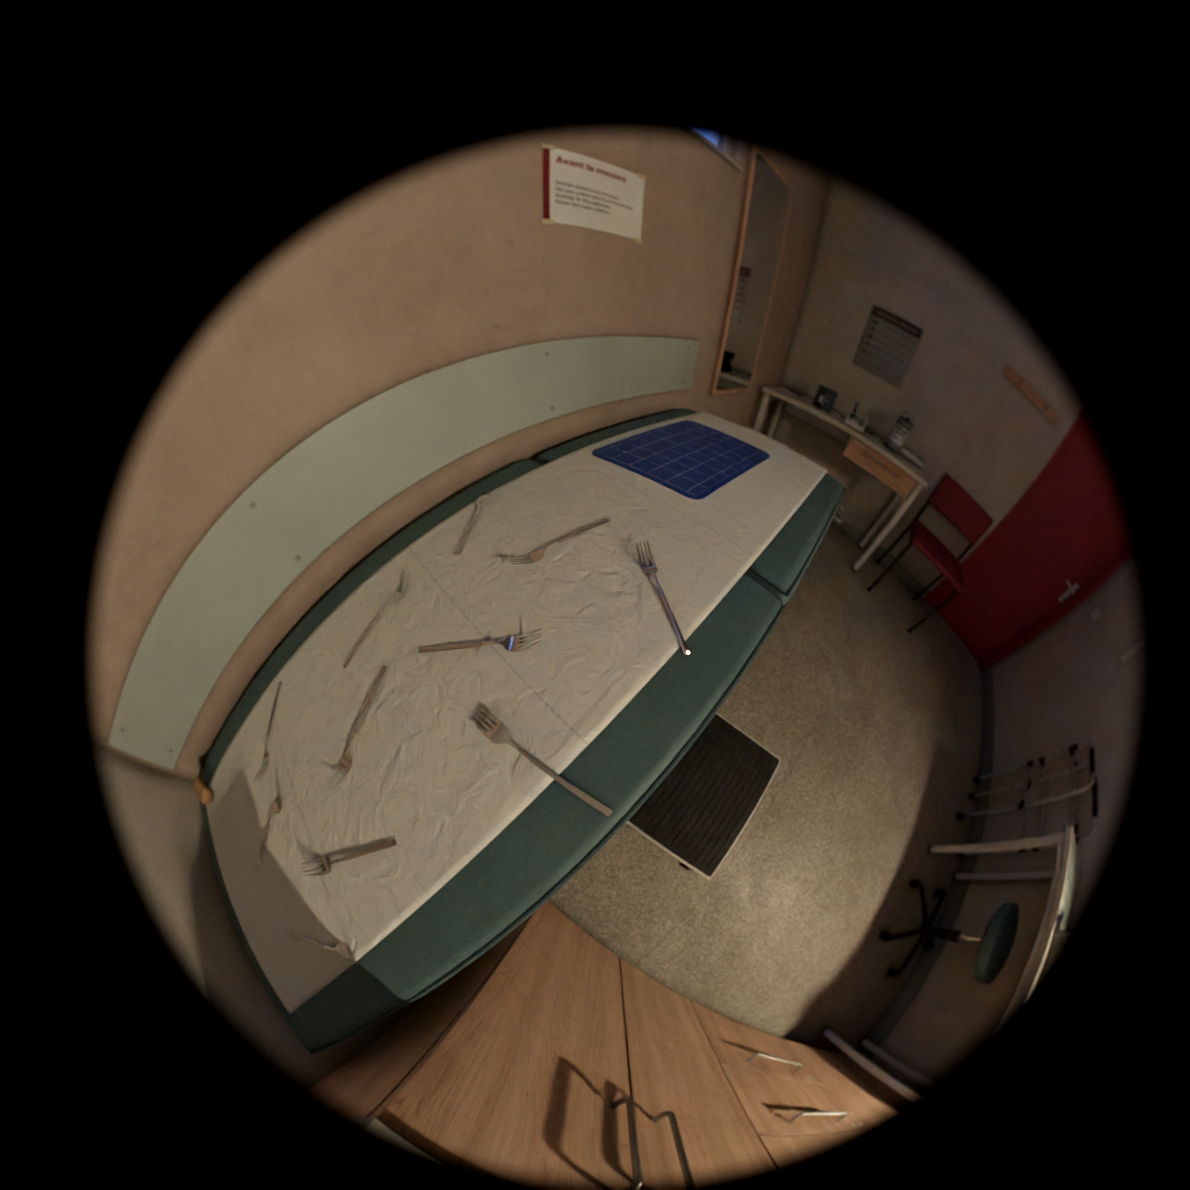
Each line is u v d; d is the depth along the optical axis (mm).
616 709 307
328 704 289
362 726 281
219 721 243
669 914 707
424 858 222
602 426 694
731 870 771
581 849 243
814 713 1025
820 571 1405
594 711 306
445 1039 103
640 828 649
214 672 212
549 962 380
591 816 258
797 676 1099
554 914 590
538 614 359
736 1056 238
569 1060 152
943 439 664
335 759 257
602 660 333
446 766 271
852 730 988
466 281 183
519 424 509
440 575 391
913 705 1035
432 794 255
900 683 1092
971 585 1016
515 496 483
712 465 561
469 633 345
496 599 370
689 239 242
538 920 511
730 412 1096
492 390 401
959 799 774
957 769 853
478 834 242
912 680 1102
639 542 424
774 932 647
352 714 287
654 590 381
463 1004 182
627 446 586
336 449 261
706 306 495
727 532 447
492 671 323
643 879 765
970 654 1209
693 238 239
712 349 683
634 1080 139
